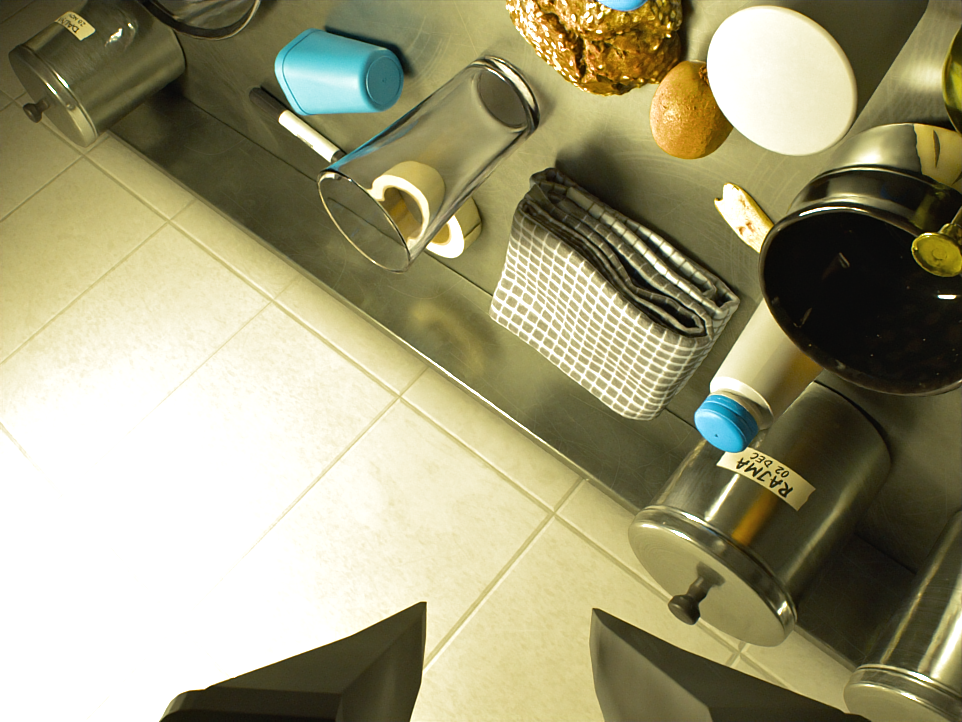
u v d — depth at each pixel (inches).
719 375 20.57
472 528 30.10
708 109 17.01
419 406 32.86
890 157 14.43
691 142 17.65
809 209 14.64
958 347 15.89
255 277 37.00
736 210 20.18
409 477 31.35
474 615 28.50
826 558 21.87
